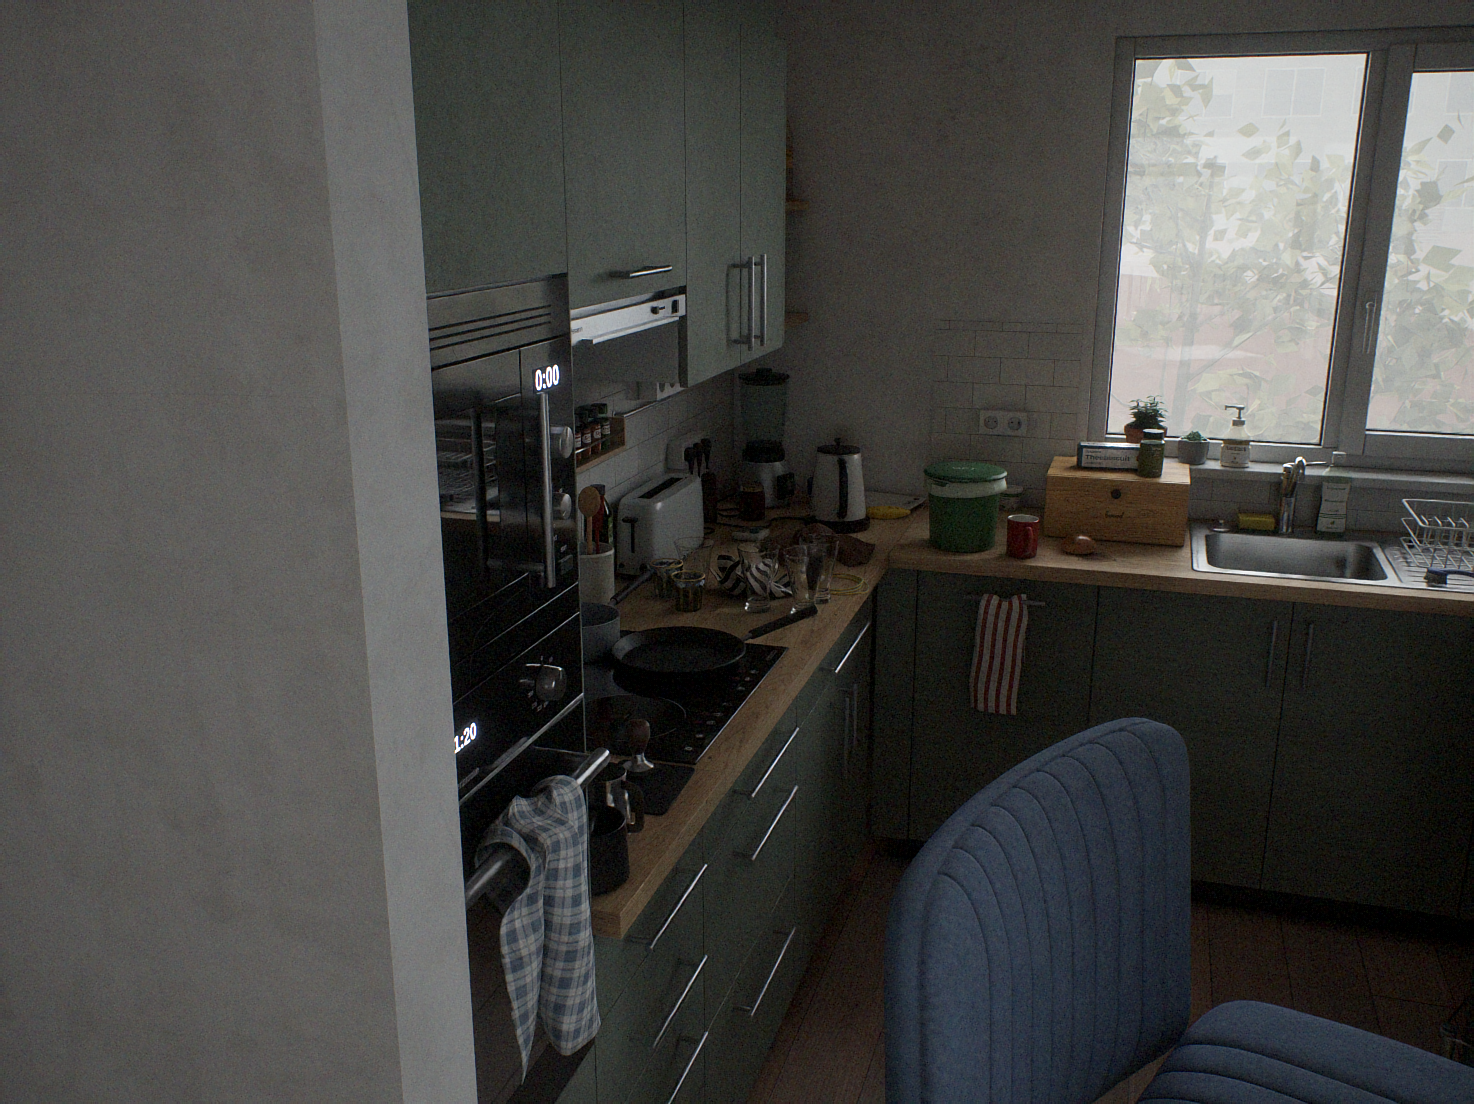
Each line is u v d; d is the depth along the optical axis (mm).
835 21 3669
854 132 3732
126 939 971
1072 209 3614
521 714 1478
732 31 2697
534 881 1363
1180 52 3476
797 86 3746
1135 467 3519
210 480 841
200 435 834
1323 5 3314
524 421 1426
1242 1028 2043
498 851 1337
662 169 2385
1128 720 2039
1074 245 3637
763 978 2639
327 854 893
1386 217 3415
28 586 909
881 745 3564
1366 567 3431
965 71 3603
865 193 3767
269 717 877
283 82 753
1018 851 1714
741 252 2874
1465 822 3164
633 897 1759
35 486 884
